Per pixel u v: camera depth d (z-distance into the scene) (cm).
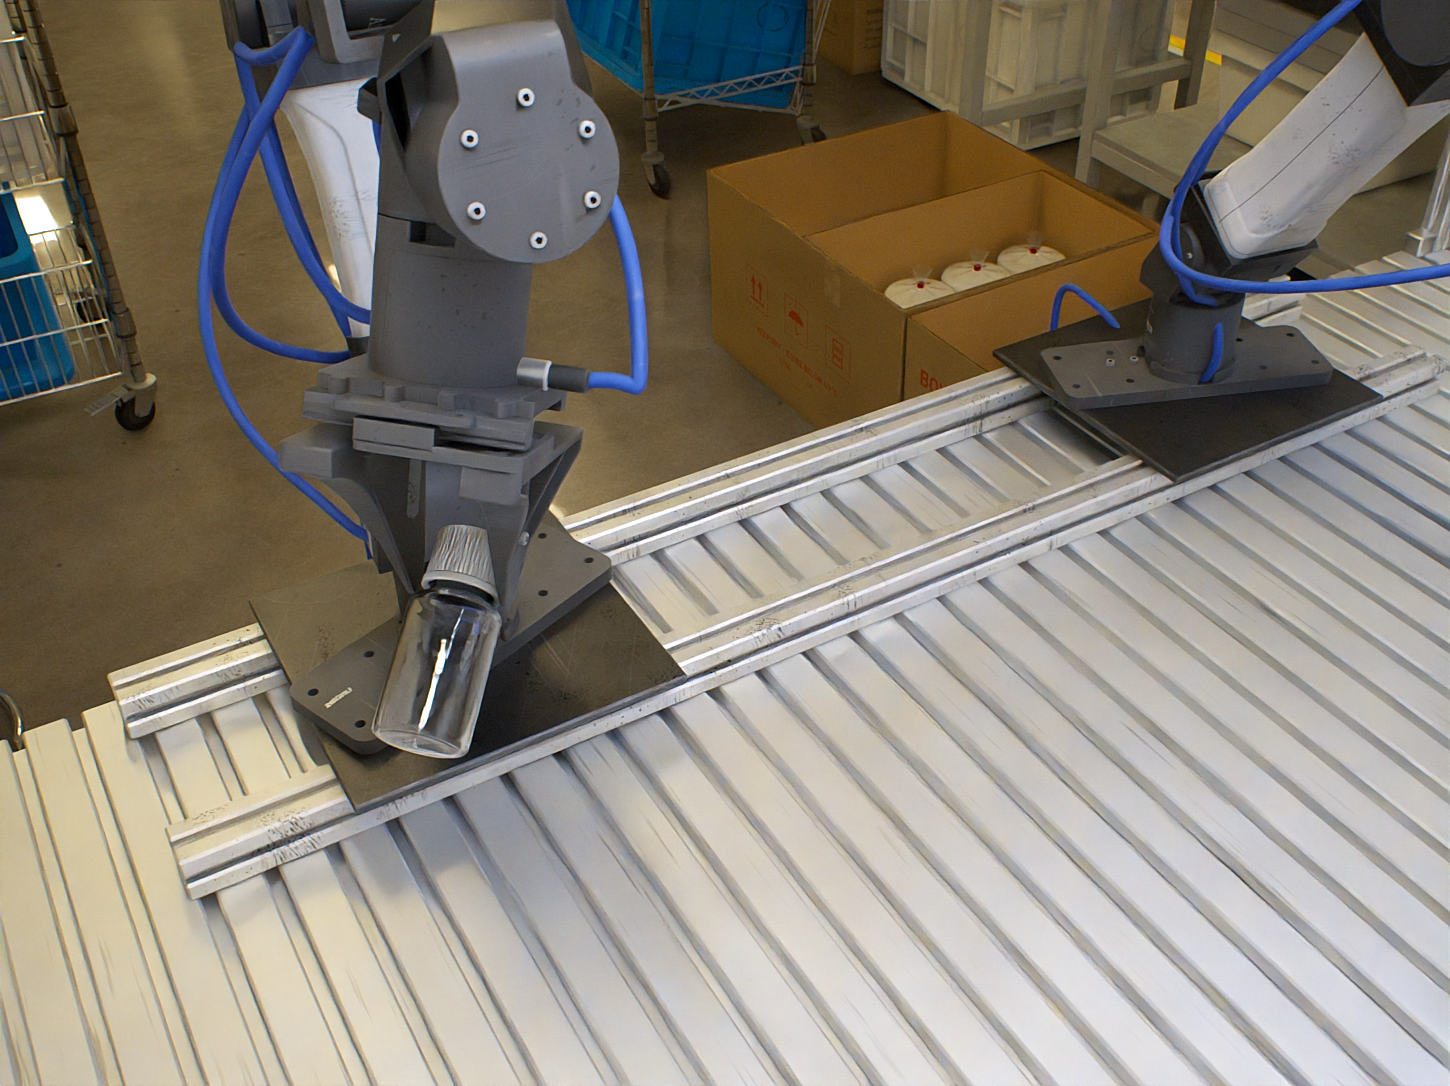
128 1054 70.2
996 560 96.4
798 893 78.4
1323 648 91.4
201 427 277.8
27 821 81.8
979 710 87.2
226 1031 71.0
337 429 55.1
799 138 379.0
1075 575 96.9
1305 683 88.9
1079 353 109.9
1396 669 89.3
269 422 278.8
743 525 103.4
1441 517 101.2
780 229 260.1
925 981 72.5
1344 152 85.9
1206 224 97.1
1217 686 88.5
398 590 83.5
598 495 258.5
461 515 76.8
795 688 89.0
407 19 47.4
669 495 100.0
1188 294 100.6
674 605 95.3
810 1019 71.0
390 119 47.6
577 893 78.7
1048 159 366.0
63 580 242.6
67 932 77.3
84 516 256.4
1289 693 87.9
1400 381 109.5
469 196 45.1
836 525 101.6
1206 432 103.2
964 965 73.2
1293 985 72.2
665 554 99.6
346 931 75.5
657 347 297.9
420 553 62.5
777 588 96.4
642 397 283.3
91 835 80.9
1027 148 367.6
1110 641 93.2
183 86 415.5
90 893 77.8
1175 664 90.0
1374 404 106.4
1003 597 96.1
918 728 86.2
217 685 88.1
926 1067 68.8
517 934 75.2
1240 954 73.4
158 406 283.9
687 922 75.7
